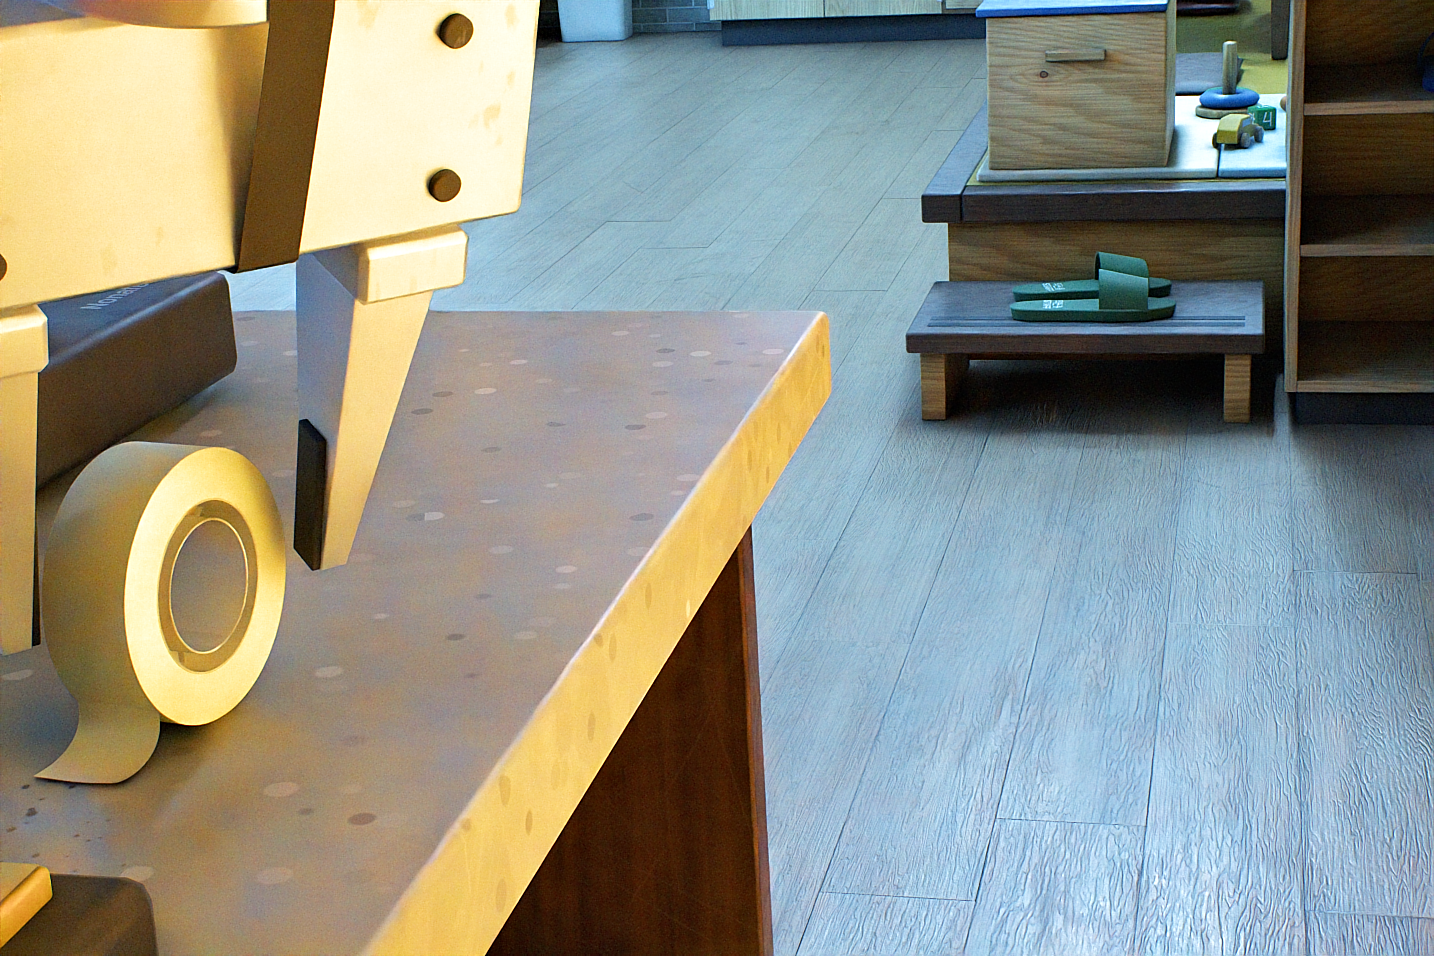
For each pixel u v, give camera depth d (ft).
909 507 11.080
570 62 26.550
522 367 2.374
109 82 1.244
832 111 22.249
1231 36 18.390
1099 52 12.980
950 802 8.070
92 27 1.223
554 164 20.389
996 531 10.694
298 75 1.274
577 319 2.554
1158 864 7.562
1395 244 11.477
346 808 1.415
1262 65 16.894
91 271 1.299
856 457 11.872
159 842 1.386
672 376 2.308
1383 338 12.446
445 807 1.408
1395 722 8.493
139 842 1.388
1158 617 9.579
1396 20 12.312
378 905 1.295
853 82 23.914
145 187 1.290
